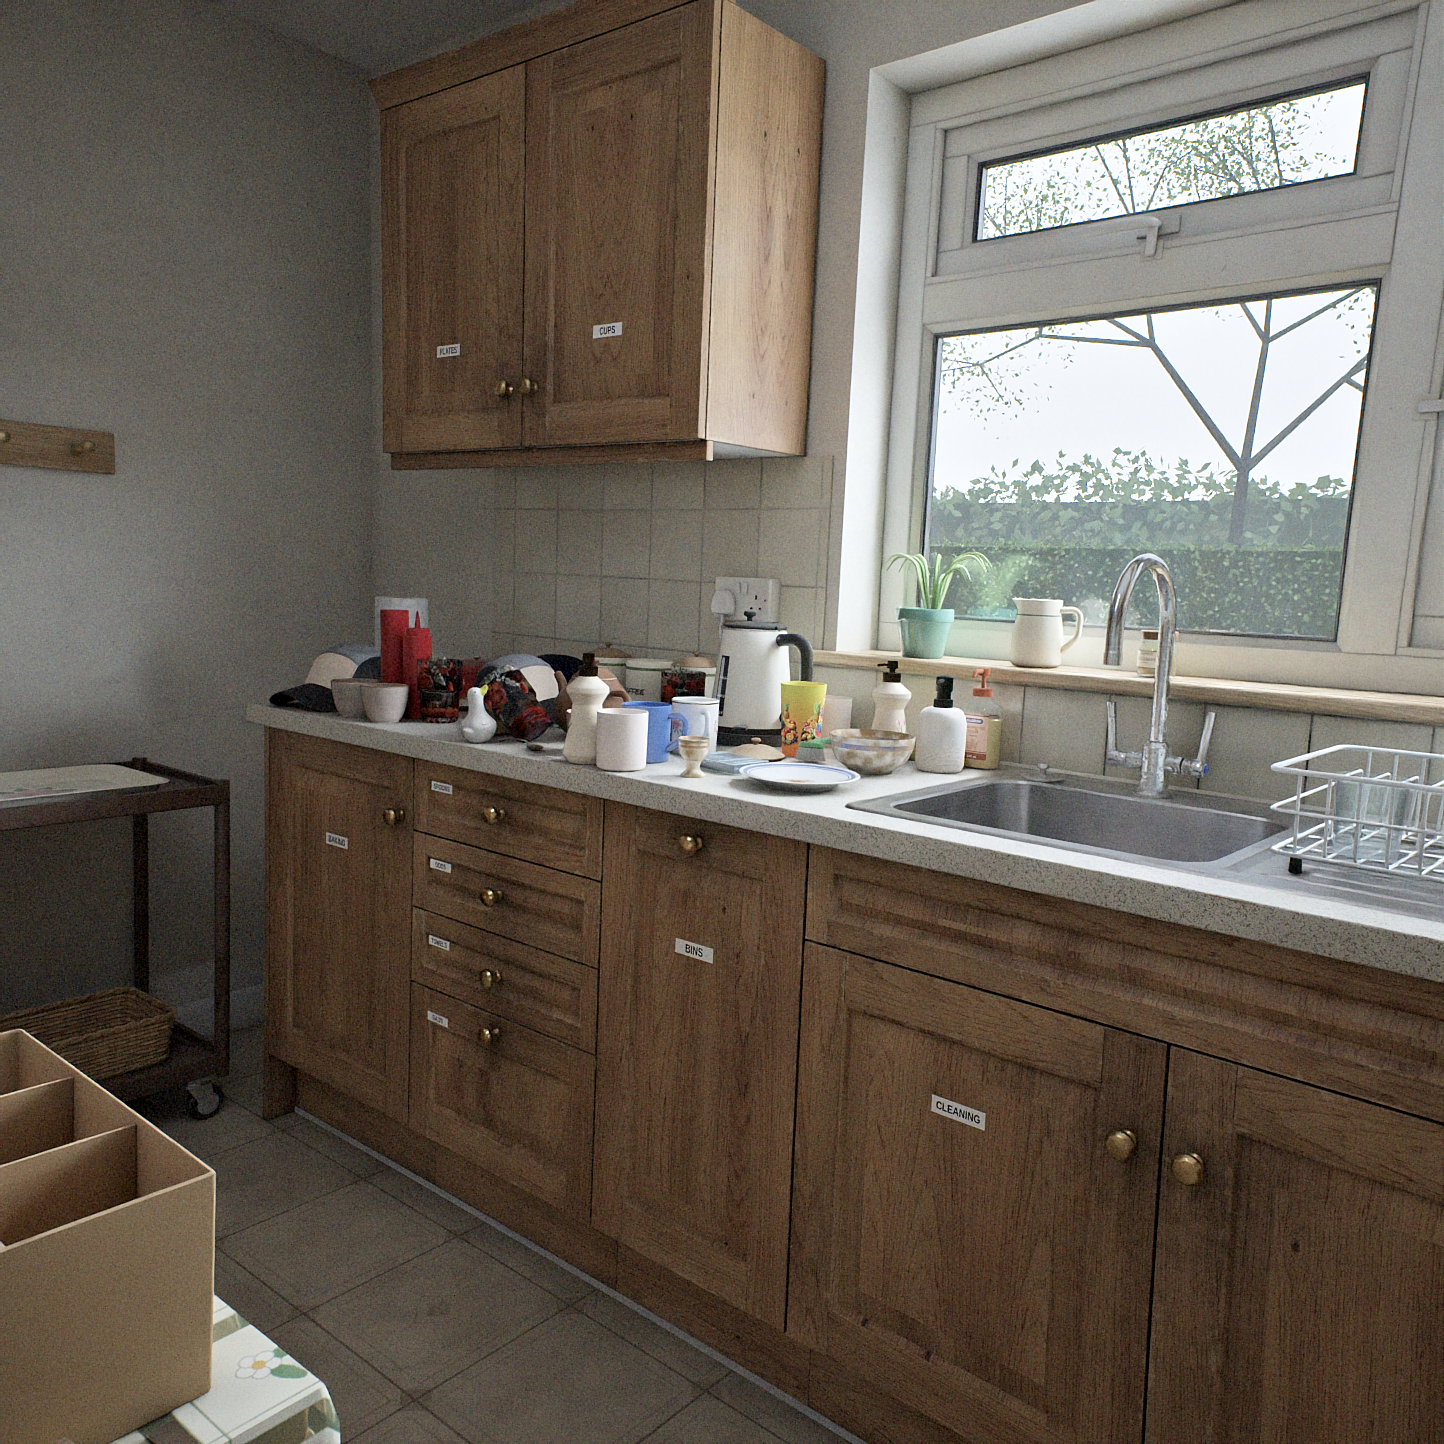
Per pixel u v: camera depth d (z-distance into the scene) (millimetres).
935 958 1526
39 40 2584
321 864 2438
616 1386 1838
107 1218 640
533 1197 2174
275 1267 2109
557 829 1974
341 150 3101
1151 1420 1389
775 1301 1736
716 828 1748
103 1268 642
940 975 1523
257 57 2921
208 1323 689
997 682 2098
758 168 2130
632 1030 1893
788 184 2197
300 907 2499
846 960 1616
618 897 1890
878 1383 1629
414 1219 2267
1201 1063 1321
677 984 1821
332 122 3076
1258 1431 1317
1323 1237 1258
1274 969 1266
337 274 3125
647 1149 1886
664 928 1831
